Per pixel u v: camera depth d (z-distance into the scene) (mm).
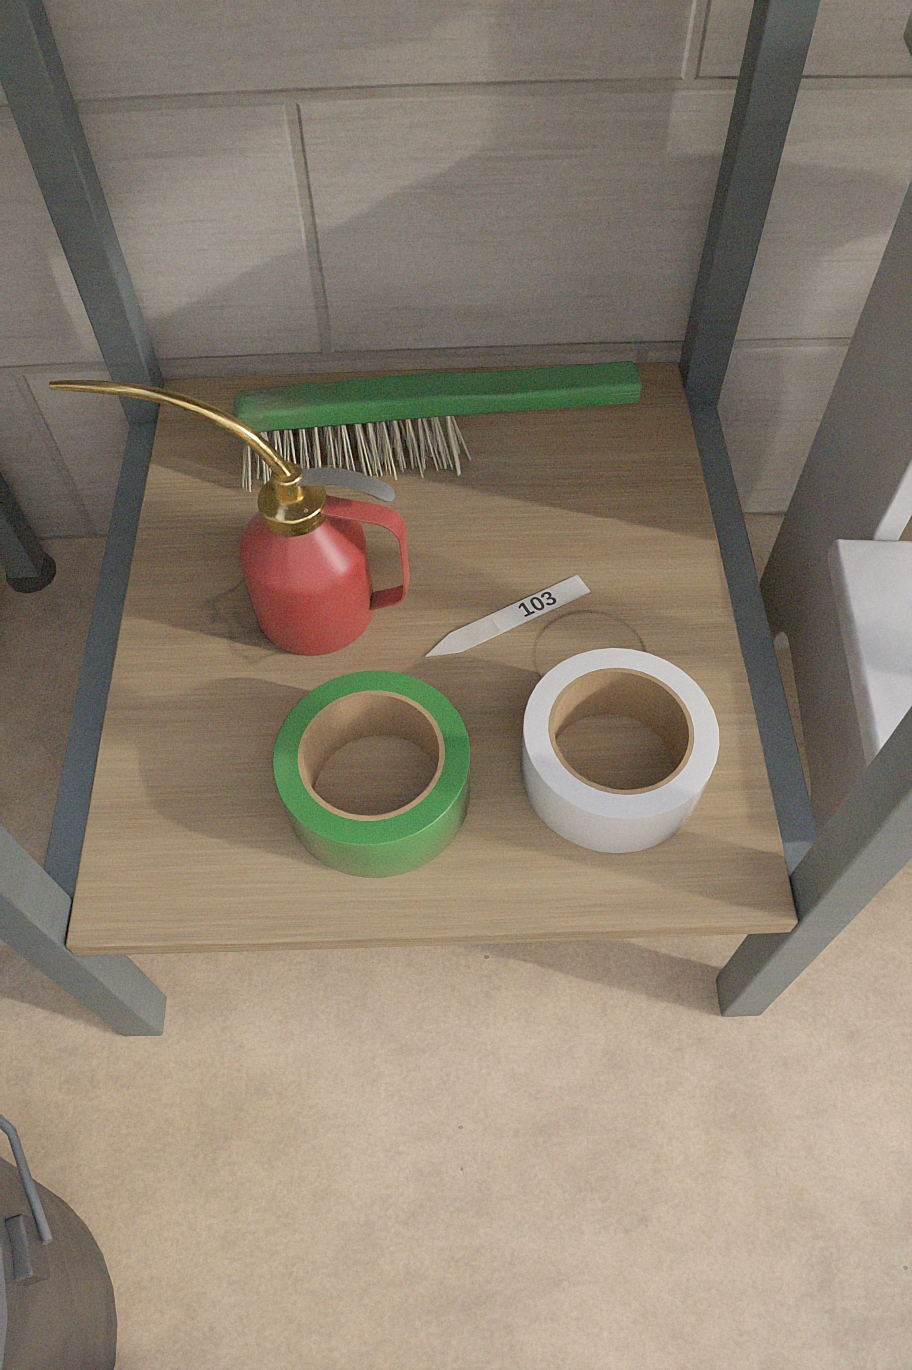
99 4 583
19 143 653
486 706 635
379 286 759
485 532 709
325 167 677
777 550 879
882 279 644
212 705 639
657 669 590
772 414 880
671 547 699
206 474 743
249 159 670
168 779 612
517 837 588
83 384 528
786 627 847
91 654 684
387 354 814
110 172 674
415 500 726
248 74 622
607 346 813
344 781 609
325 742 601
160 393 526
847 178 692
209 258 733
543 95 639
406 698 583
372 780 609
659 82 634
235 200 695
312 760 591
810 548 786
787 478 949
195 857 585
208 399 785
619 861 579
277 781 557
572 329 798
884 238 733
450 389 686
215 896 573
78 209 643
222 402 783
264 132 655
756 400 866
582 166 682
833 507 734
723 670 646
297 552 589
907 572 640
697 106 647
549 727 571
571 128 659
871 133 664
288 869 580
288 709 636
